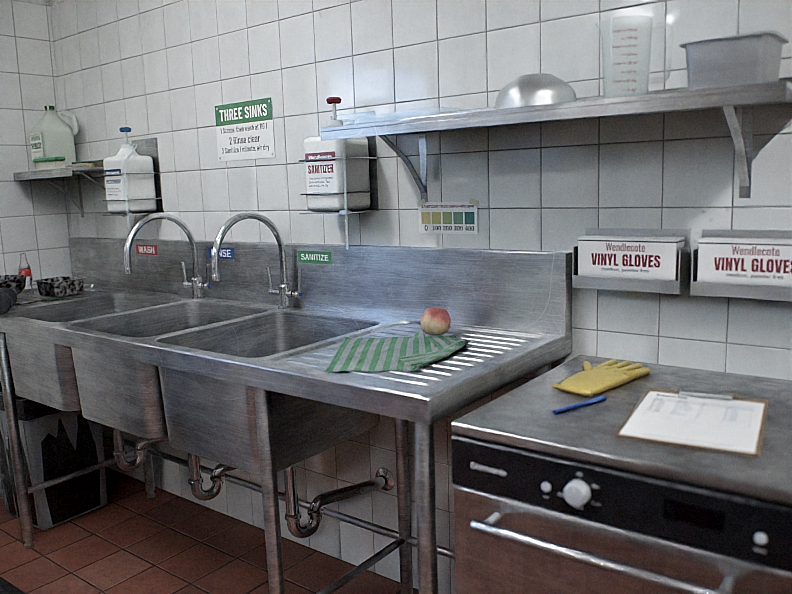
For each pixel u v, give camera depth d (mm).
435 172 2018
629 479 1122
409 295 2085
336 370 1561
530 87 1558
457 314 1992
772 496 999
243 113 2458
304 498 2579
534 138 1818
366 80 2116
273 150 2396
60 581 2421
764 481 1017
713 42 1332
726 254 1510
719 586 1063
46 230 3194
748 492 1019
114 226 3068
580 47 1708
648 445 1174
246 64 2417
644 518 1117
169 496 3087
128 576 2444
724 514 1038
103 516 2912
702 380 1531
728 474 1047
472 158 1938
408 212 2097
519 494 1253
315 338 2248
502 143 1875
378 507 2358
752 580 1032
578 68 1719
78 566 2519
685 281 1612
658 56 1601
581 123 1736
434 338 1841
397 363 1599
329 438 1913
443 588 2240
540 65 1779
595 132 1719
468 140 1937
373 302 2173
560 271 1782
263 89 2386
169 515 2905
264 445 1688
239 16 2402
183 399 1884
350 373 1542
